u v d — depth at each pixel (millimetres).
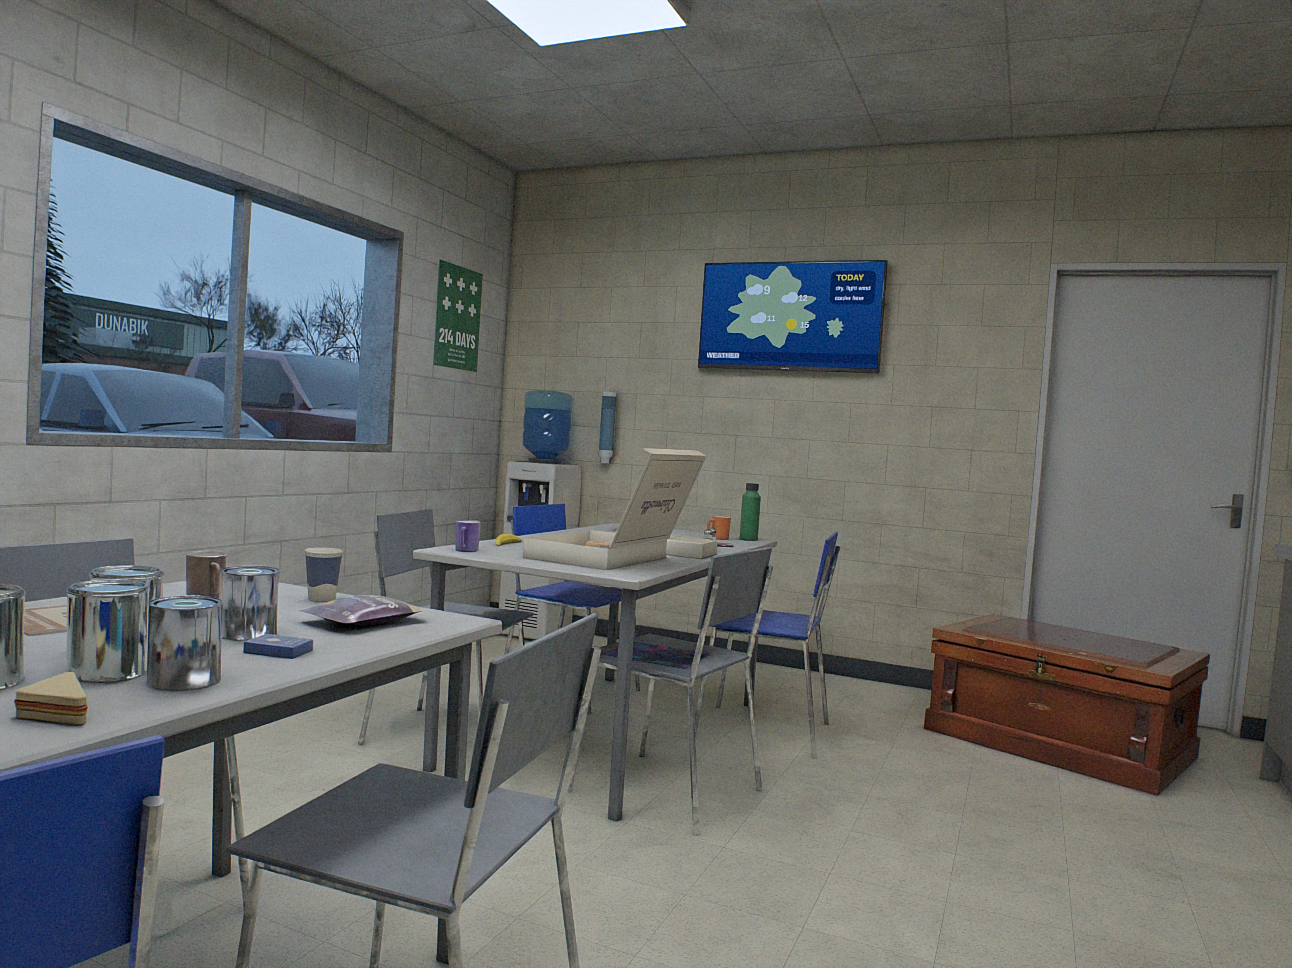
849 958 1941
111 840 808
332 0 3168
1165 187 3843
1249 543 3785
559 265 5094
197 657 1232
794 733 3511
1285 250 3662
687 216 4769
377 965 1774
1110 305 4016
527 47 3489
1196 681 3299
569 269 5068
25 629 1467
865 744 3426
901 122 4015
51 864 764
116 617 1235
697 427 4773
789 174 4536
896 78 3544
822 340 4415
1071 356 4090
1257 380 3783
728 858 2396
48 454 2813
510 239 5210
